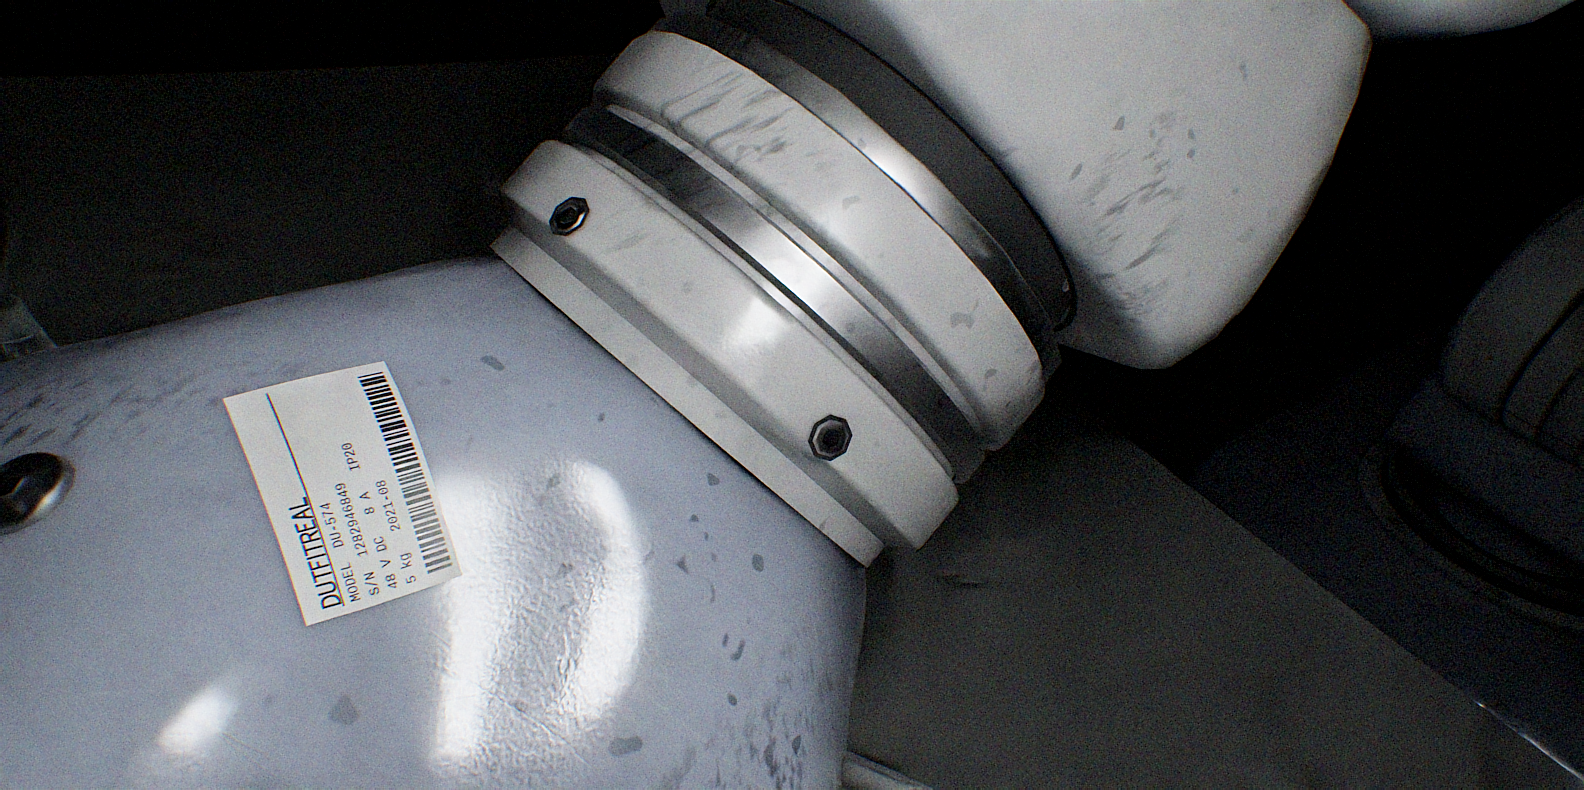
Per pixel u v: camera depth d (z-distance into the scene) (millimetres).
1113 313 98
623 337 84
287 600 67
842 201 82
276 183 536
